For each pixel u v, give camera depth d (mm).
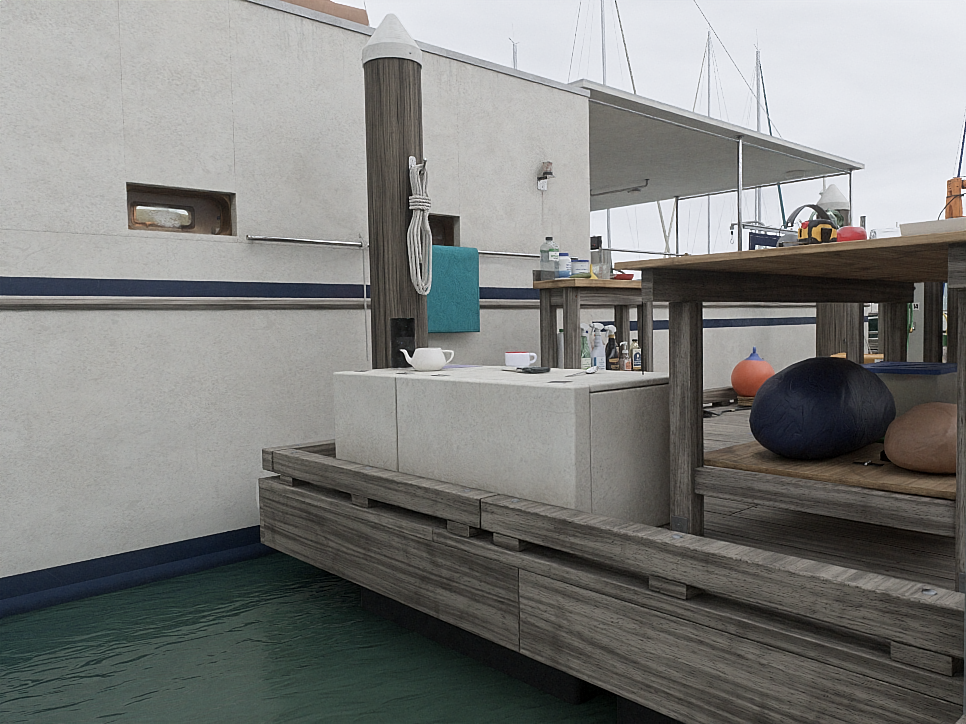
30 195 2863
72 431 2975
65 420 2957
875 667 1397
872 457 2178
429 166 4123
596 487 2110
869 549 2050
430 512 2367
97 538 3059
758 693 1570
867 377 2276
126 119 3084
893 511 1783
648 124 6029
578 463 2057
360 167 3831
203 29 3285
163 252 3191
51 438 2926
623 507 2194
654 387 2282
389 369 3012
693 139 6564
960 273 1520
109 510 3073
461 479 2394
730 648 1613
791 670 1516
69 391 2964
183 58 3231
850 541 2127
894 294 3199
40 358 2895
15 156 2828
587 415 2077
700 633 1665
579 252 4962
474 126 4331
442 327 4100
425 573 2381
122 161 3078
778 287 2525
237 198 3405
